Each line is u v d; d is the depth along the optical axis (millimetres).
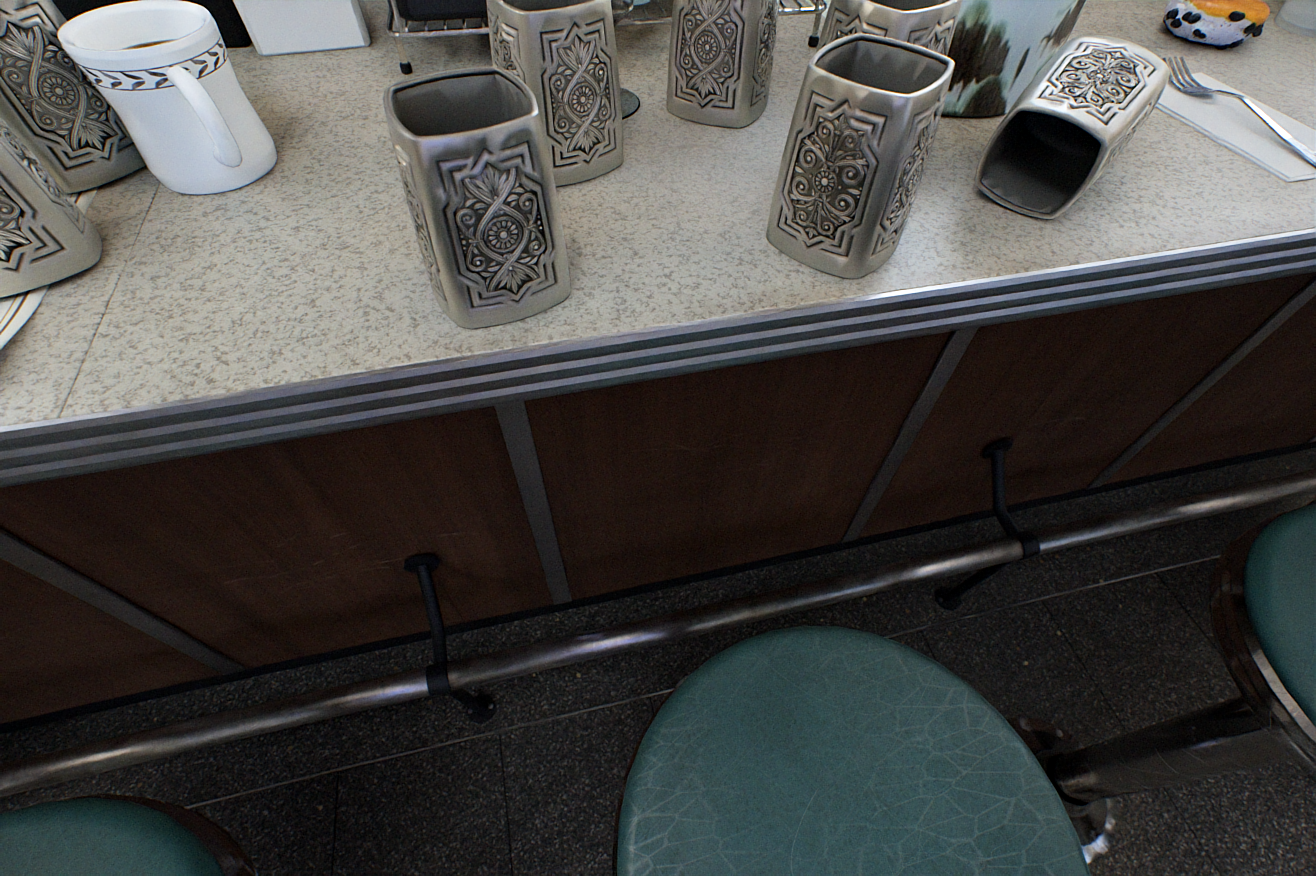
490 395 371
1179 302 936
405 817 1144
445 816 1146
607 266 396
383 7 650
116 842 469
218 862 476
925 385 946
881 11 381
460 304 344
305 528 873
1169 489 1611
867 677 549
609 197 443
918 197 451
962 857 469
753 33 452
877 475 1144
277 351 347
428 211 301
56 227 360
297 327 359
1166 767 883
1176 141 507
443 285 338
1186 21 611
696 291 383
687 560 1255
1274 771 1220
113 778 1175
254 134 437
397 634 1215
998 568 1217
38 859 461
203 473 739
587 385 383
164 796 1158
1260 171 481
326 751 1207
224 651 1105
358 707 948
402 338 354
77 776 893
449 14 530
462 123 338
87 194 434
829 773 502
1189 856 1133
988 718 532
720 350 386
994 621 1389
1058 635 1373
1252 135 509
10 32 374
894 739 518
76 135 416
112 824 476
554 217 331
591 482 950
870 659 560
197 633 1033
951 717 530
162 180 431
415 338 355
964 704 538
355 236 411
